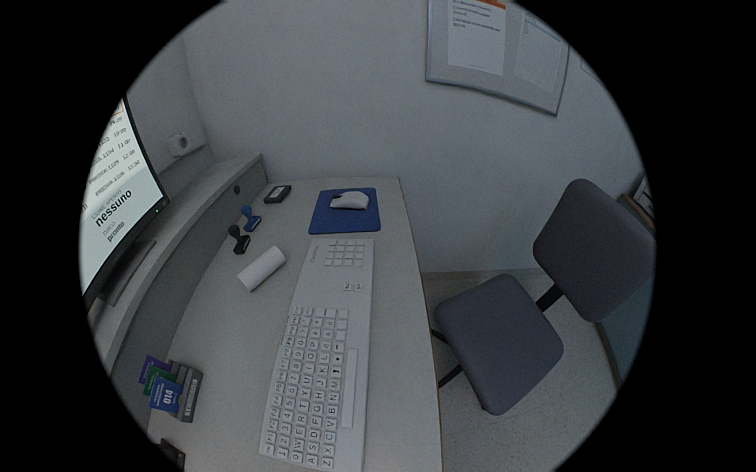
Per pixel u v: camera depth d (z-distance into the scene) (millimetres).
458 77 449
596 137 451
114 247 182
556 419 523
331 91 519
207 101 472
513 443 518
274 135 621
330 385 235
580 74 287
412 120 590
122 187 188
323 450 169
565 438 416
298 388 232
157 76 240
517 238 979
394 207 565
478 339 547
